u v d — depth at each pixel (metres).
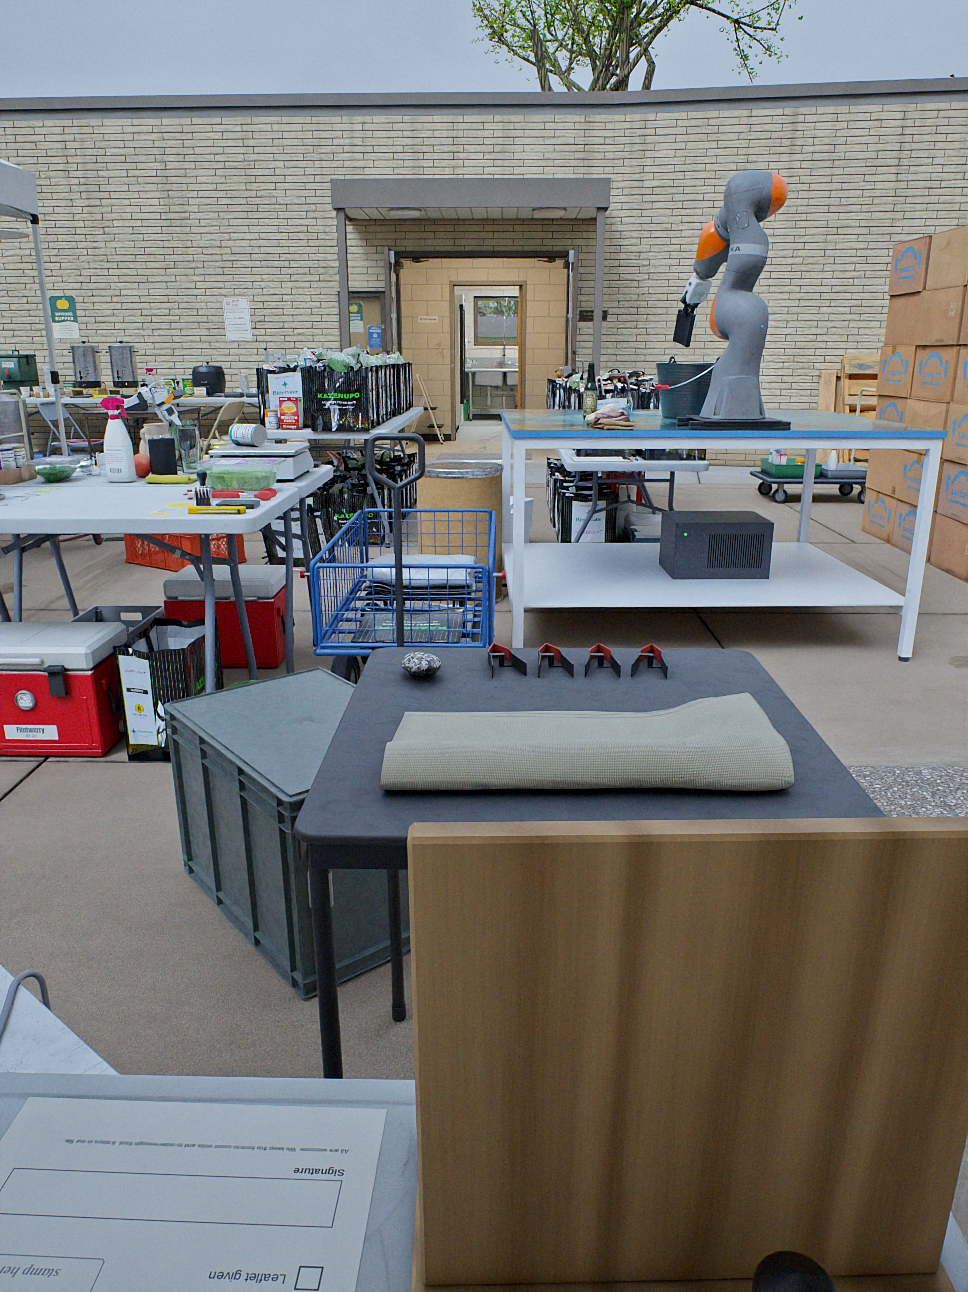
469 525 4.236
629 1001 0.367
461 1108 0.382
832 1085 0.382
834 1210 0.403
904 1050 0.377
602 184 8.396
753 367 3.298
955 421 4.933
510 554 4.426
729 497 7.721
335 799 0.974
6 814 2.410
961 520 4.893
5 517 2.482
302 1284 0.432
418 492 4.317
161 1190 0.481
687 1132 0.388
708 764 0.981
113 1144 0.509
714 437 3.317
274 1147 0.508
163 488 3.006
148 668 2.646
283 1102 0.542
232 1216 0.467
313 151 9.205
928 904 0.356
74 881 2.104
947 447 5.026
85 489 2.990
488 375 15.997
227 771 1.815
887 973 0.365
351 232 9.431
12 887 2.079
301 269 9.538
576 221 9.355
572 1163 0.392
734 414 3.289
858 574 4.031
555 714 1.179
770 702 1.244
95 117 9.128
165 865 2.172
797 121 8.773
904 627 3.572
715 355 9.545
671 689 1.292
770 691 1.284
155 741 2.712
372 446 2.501
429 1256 0.407
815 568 4.142
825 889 0.353
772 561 4.281
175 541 5.592
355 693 1.277
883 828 0.350
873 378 8.945
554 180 8.393
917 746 2.829
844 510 7.093
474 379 16.035
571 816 0.938
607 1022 0.370
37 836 2.300
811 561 4.282
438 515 4.238
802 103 8.718
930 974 0.366
